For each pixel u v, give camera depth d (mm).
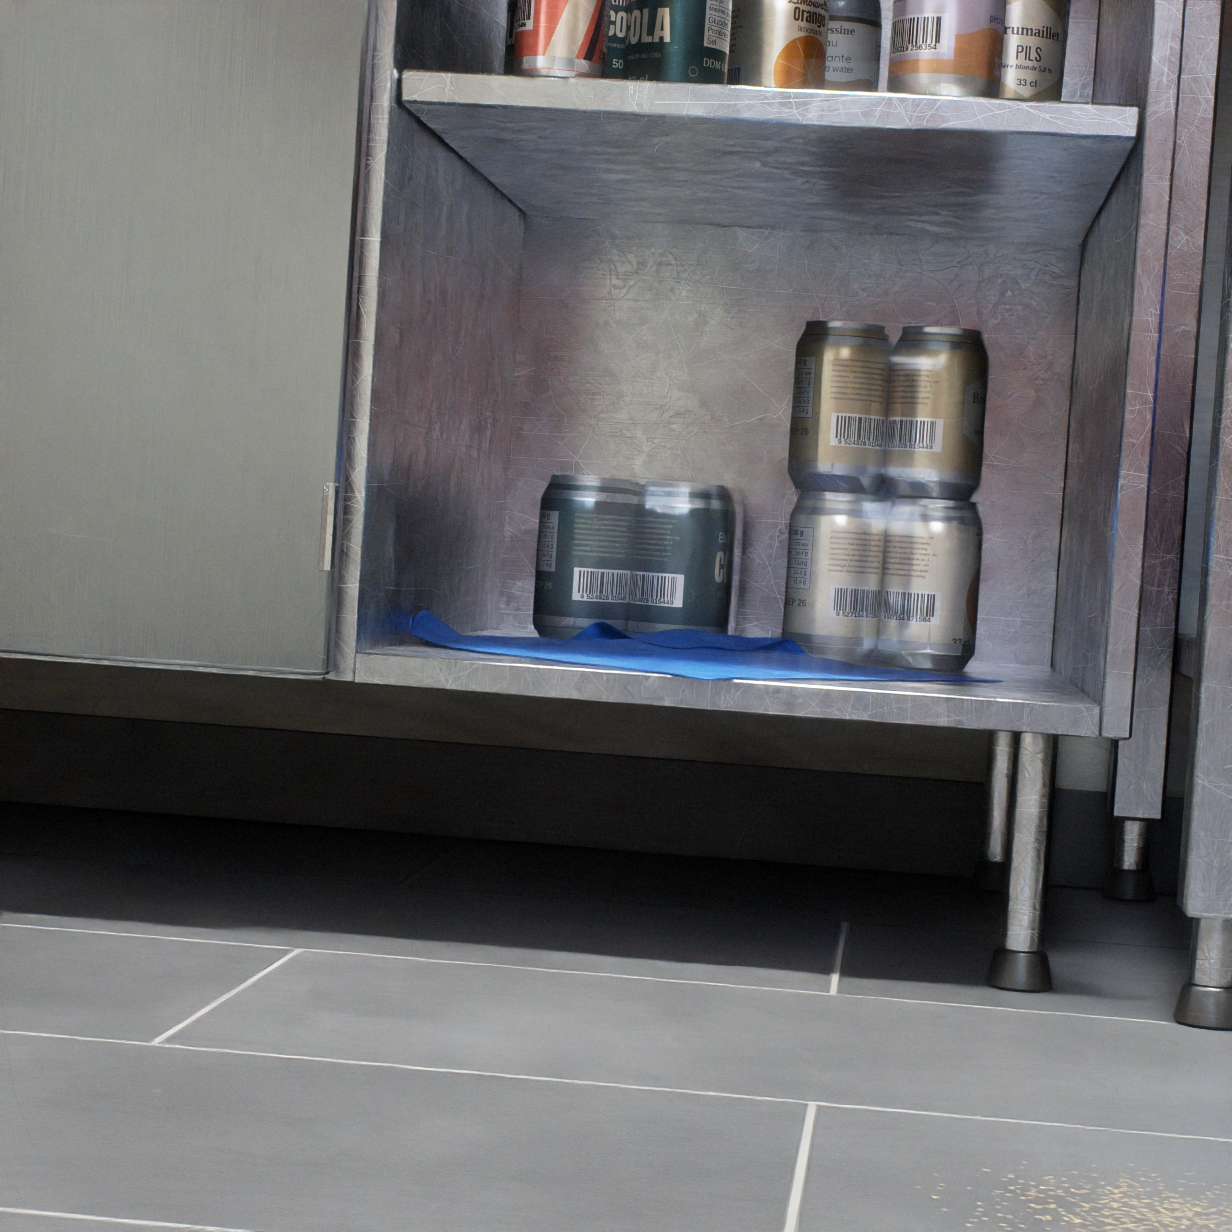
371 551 1586
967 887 2034
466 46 1782
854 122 1542
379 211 1553
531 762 2118
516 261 2061
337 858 1954
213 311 1541
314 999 1379
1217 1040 1439
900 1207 1023
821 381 1841
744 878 1997
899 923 1810
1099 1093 1271
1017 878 1560
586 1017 1379
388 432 1612
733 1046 1327
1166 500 2005
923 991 1534
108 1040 1239
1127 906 1985
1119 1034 1436
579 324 2086
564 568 1851
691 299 2076
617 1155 1077
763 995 1483
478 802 2123
